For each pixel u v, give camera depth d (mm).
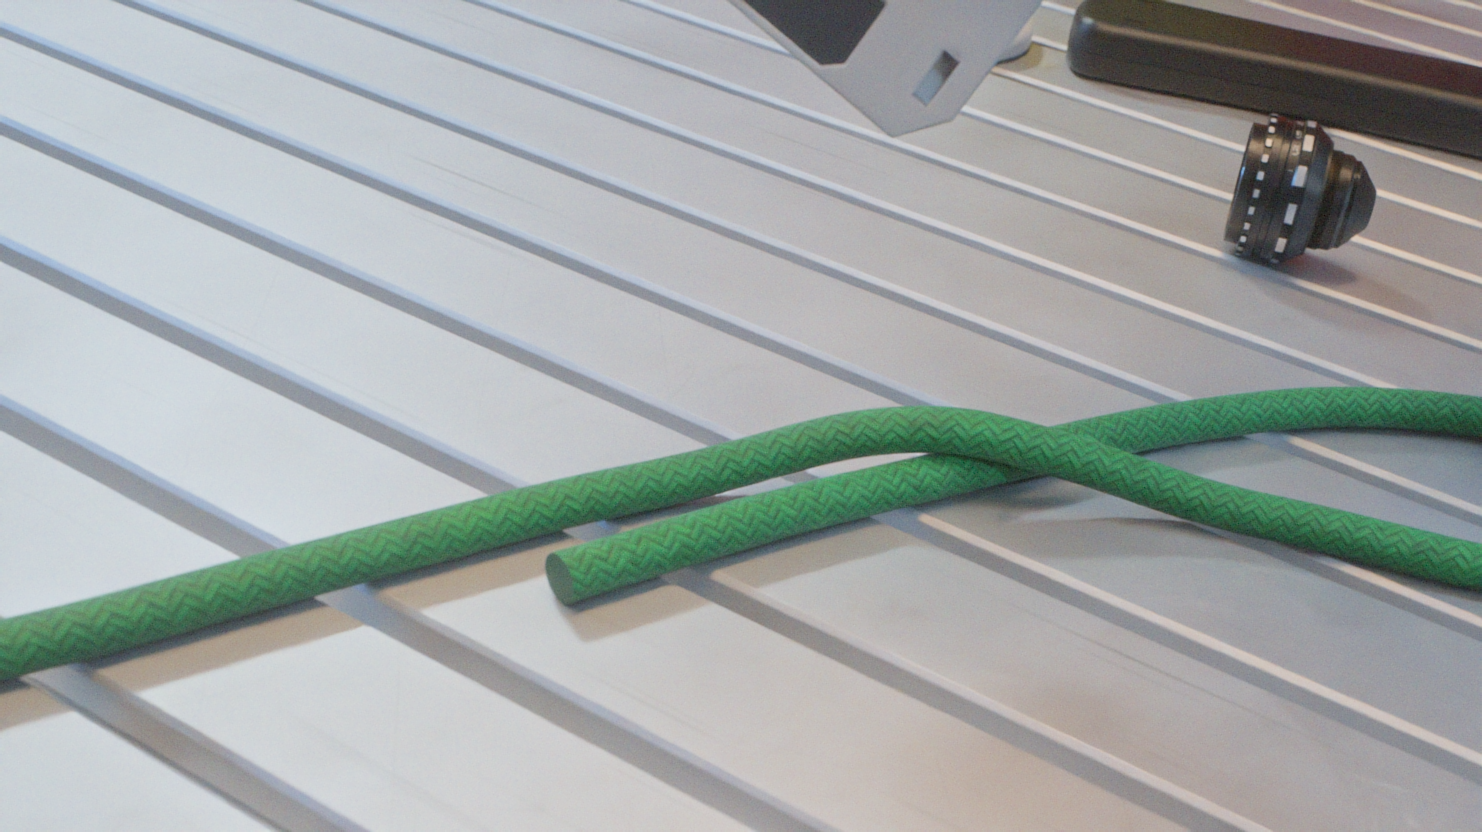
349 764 317
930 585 391
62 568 353
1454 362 530
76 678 332
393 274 481
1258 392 467
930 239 552
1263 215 549
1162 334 517
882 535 405
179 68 585
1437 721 374
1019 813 331
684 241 525
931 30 360
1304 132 546
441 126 586
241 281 465
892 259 536
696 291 498
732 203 554
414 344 450
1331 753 360
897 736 345
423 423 418
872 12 359
